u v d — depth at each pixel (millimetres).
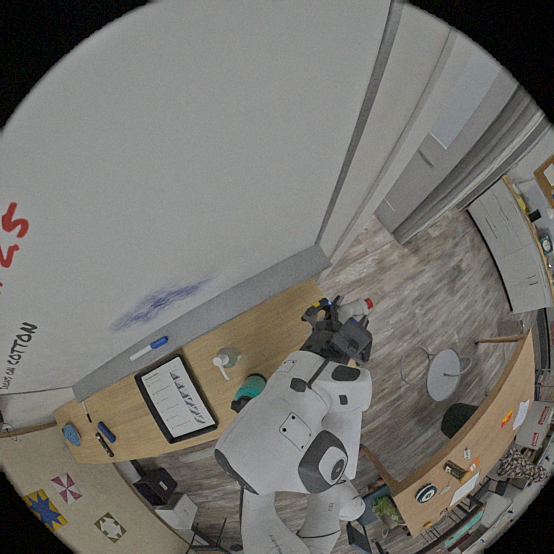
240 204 215
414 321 1503
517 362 678
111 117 54
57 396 439
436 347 1457
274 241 356
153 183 125
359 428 734
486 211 1372
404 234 1500
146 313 333
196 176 145
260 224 279
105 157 76
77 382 420
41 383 241
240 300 463
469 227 1679
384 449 1309
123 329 332
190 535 934
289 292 720
